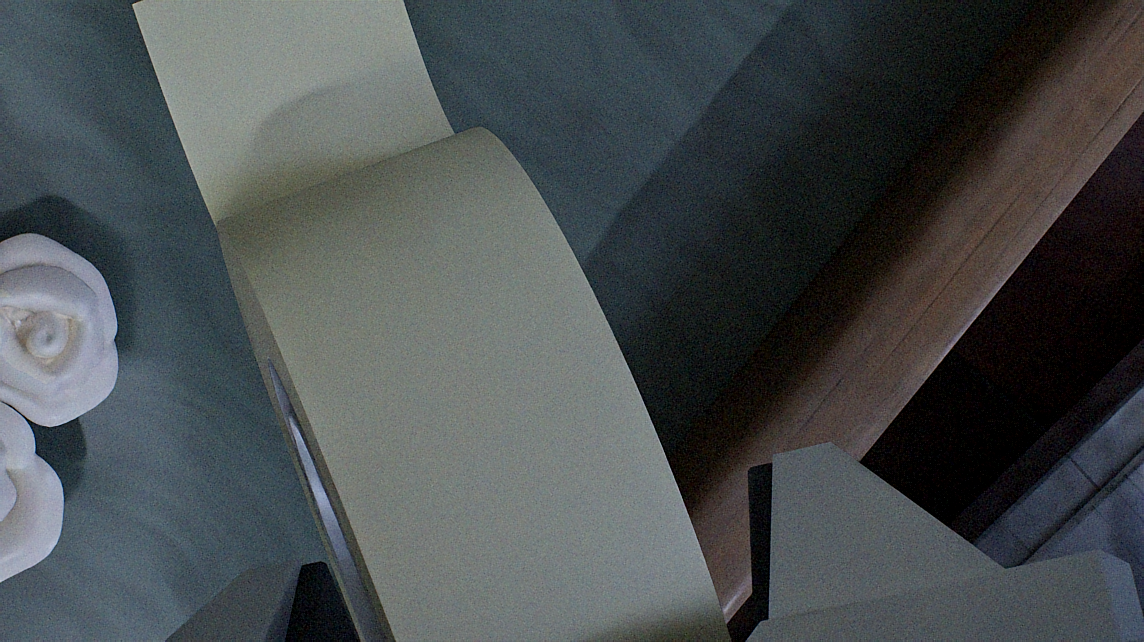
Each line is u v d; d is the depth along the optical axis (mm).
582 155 324
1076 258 1099
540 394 155
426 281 159
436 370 156
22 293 302
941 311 307
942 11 326
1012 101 306
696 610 155
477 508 153
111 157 318
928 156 320
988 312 1099
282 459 326
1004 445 1110
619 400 155
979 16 327
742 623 1110
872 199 329
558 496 154
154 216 319
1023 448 1111
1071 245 1098
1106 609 140
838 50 325
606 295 327
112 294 321
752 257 329
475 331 157
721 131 326
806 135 327
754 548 171
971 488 1111
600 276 327
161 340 322
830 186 328
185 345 323
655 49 323
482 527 153
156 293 321
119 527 326
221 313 322
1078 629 139
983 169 305
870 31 326
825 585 158
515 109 322
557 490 154
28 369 303
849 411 308
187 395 324
